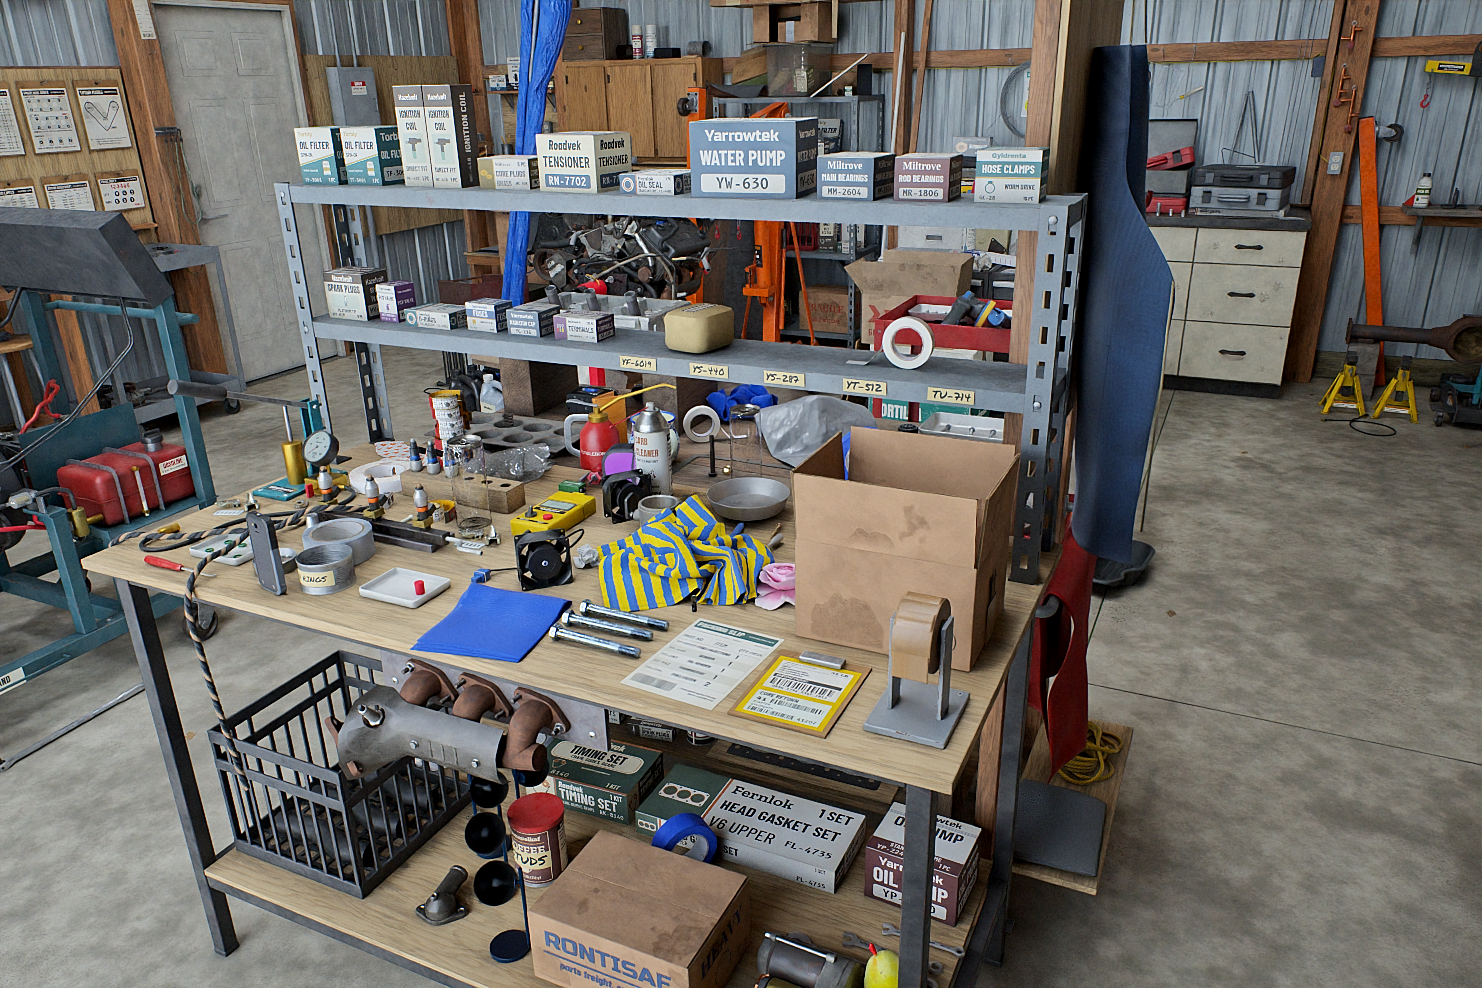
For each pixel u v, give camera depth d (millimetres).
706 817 2059
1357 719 2790
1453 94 5188
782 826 2030
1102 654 3128
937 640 1230
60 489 2857
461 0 7331
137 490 3092
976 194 1504
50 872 2348
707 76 6532
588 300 2415
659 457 1902
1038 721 2498
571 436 2302
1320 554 3734
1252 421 5146
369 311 2089
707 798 2113
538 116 4848
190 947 2134
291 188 1992
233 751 1754
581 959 1697
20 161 4879
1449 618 3286
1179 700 2892
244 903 2246
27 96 4857
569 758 2214
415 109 1873
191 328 5697
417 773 2268
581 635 1465
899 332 3413
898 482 1553
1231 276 5299
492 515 1923
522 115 4865
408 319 2034
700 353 1778
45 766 2718
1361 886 2224
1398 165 5381
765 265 5683
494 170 1830
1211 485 4371
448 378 6113
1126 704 2879
